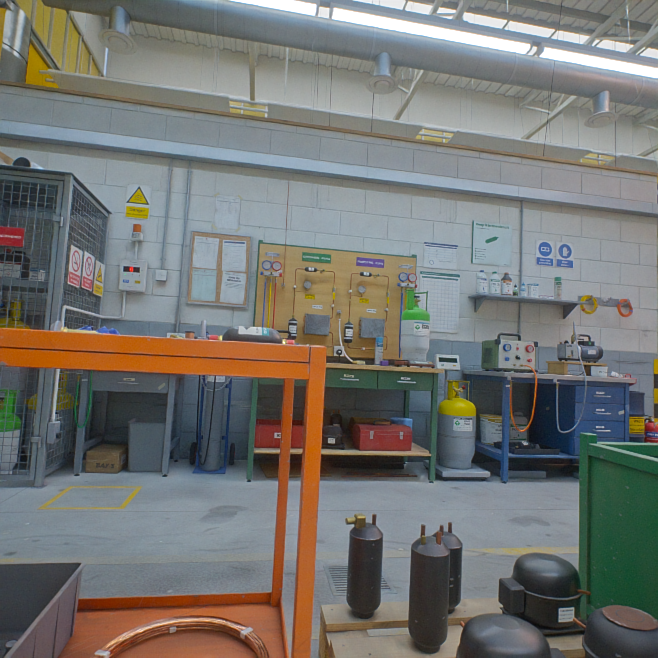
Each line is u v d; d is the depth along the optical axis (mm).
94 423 3610
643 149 13210
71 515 2333
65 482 2899
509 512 2755
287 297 3869
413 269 4084
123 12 6115
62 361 713
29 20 6984
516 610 1242
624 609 1037
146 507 2511
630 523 1351
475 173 4338
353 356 3936
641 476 1324
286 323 3853
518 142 9046
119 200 3754
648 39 8359
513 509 2817
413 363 3398
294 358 775
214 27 6349
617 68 3410
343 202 4090
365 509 2671
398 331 4022
